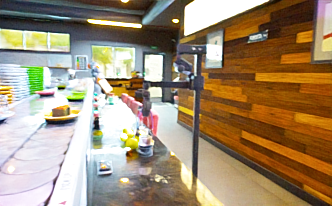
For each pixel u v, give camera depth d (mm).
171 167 1075
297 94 2040
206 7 3557
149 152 1215
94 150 1293
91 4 5174
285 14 2154
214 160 2878
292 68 2082
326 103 1785
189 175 993
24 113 820
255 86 2567
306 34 1944
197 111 1353
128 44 7908
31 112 843
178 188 878
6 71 1352
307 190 1955
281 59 2208
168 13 5821
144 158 1184
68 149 444
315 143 1879
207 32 3641
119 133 1670
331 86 1745
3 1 4587
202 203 778
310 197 1913
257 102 2539
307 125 1947
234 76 2952
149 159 1171
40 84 1855
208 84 3635
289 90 2119
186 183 919
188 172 1023
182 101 4730
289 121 2127
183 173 1012
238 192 2099
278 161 2258
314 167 1889
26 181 318
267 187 2204
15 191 291
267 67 2383
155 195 824
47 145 477
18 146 458
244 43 2750
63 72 7218
